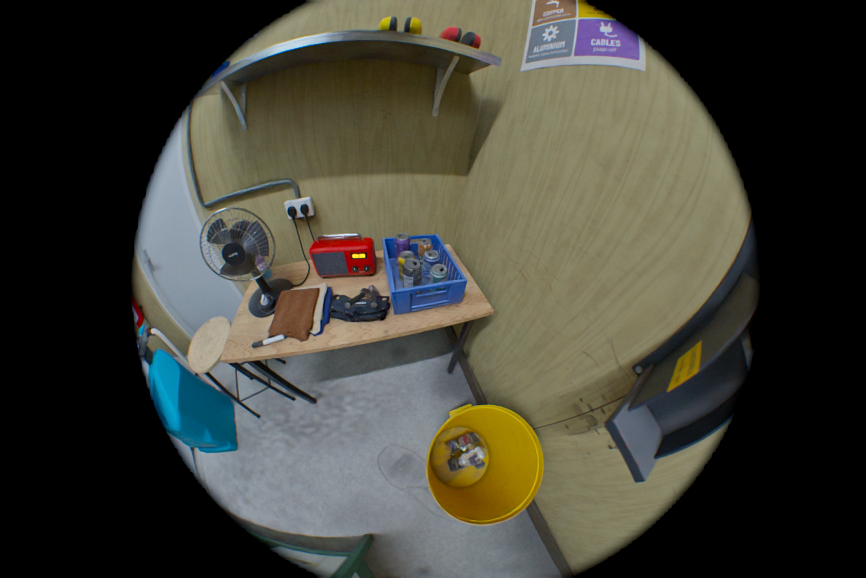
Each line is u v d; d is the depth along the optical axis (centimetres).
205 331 46.9
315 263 62.3
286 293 56.3
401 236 70.5
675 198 16.4
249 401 74.5
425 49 30.6
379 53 31.6
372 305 52.0
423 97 51.6
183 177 23.2
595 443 33.9
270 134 39.0
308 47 17.9
